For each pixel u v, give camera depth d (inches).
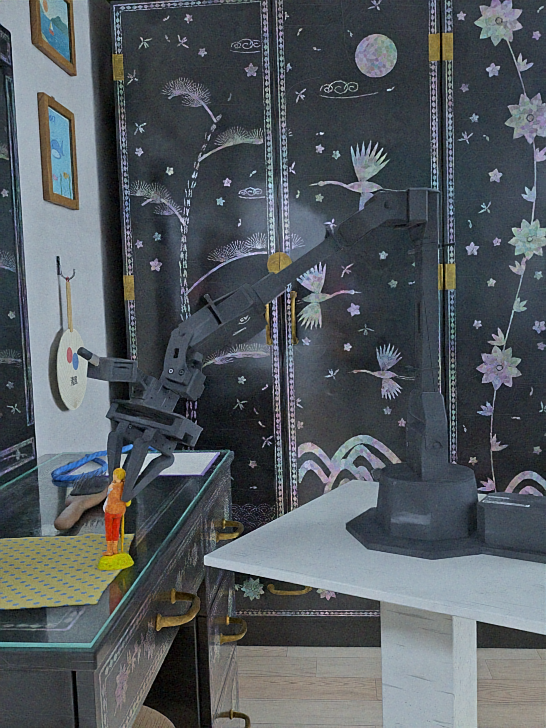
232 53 78.42
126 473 35.76
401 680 37.95
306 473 81.82
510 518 34.53
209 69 78.78
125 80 79.67
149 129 79.92
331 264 79.50
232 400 81.81
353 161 78.30
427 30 76.47
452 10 76.08
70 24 72.71
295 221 79.43
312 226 79.32
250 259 80.22
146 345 82.11
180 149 79.82
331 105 78.00
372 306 79.52
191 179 80.01
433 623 36.71
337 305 79.84
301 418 81.31
